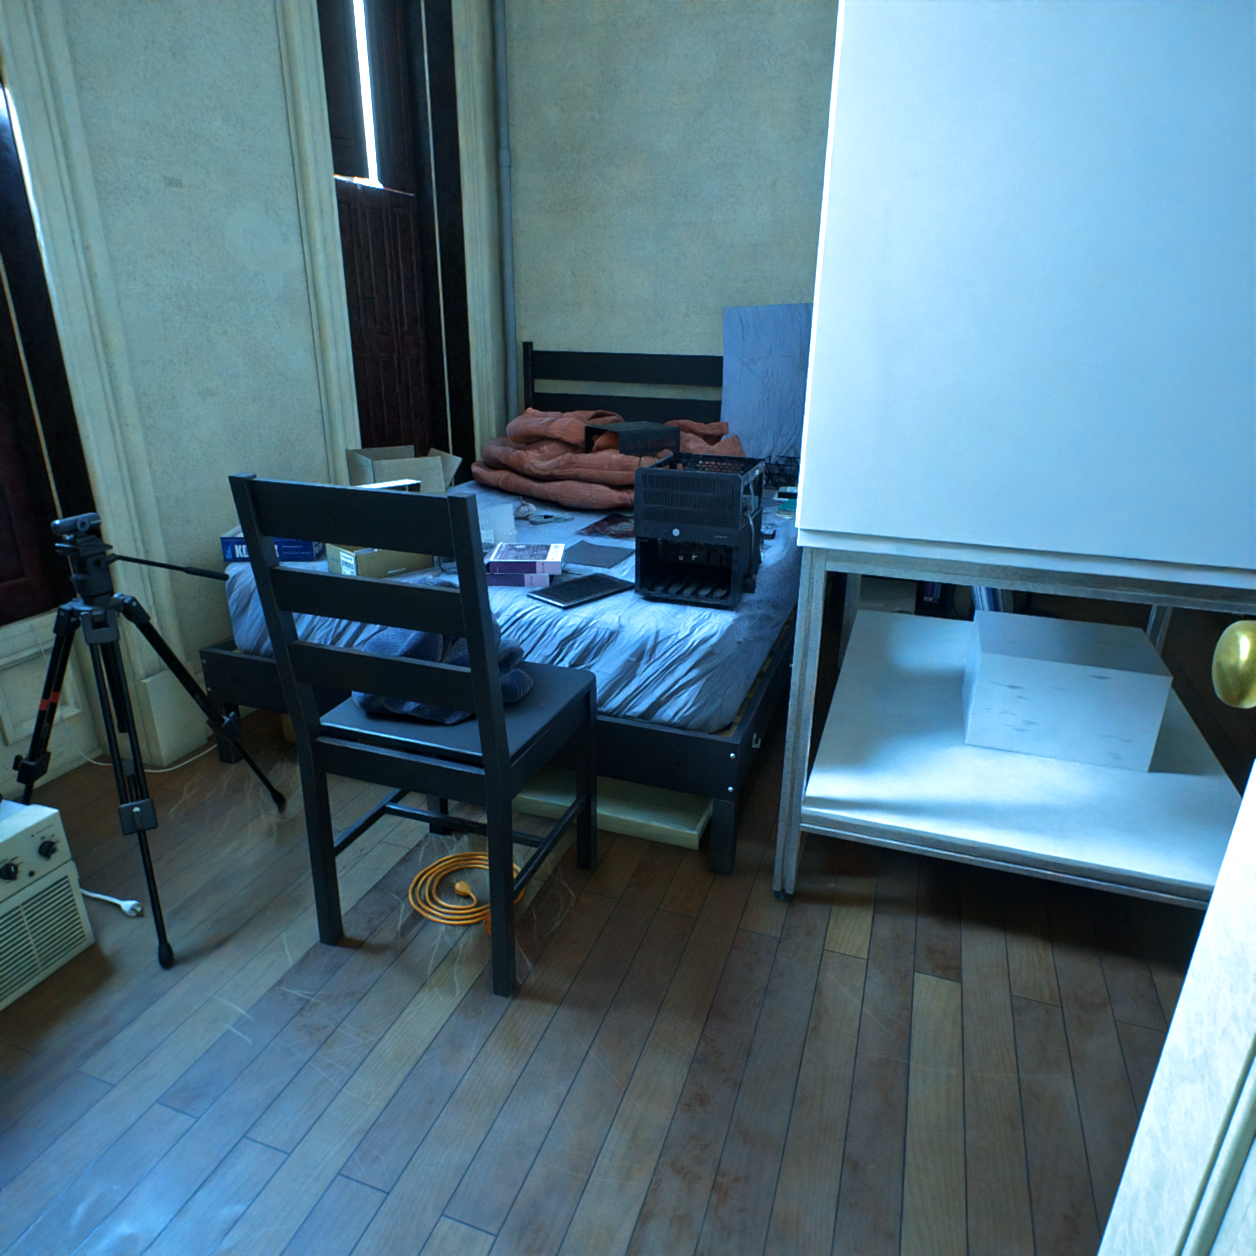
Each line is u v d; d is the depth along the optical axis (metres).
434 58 3.162
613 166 3.371
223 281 2.275
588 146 3.377
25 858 1.469
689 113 3.215
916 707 2.120
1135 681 1.771
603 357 3.541
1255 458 1.223
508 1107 1.300
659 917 1.714
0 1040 1.405
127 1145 1.232
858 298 1.324
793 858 1.727
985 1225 1.140
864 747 1.919
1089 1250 1.111
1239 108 1.100
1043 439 1.305
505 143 3.402
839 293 1.330
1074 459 1.300
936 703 2.143
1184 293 1.185
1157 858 1.537
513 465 2.882
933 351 1.314
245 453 2.427
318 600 1.330
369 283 3.150
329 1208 1.150
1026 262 1.234
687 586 1.924
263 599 1.358
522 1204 1.158
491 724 1.313
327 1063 1.371
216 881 1.803
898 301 1.307
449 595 1.236
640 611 1.826
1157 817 1.664
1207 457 1.242
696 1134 1.261
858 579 2.759
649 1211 1.152
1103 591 1.364
